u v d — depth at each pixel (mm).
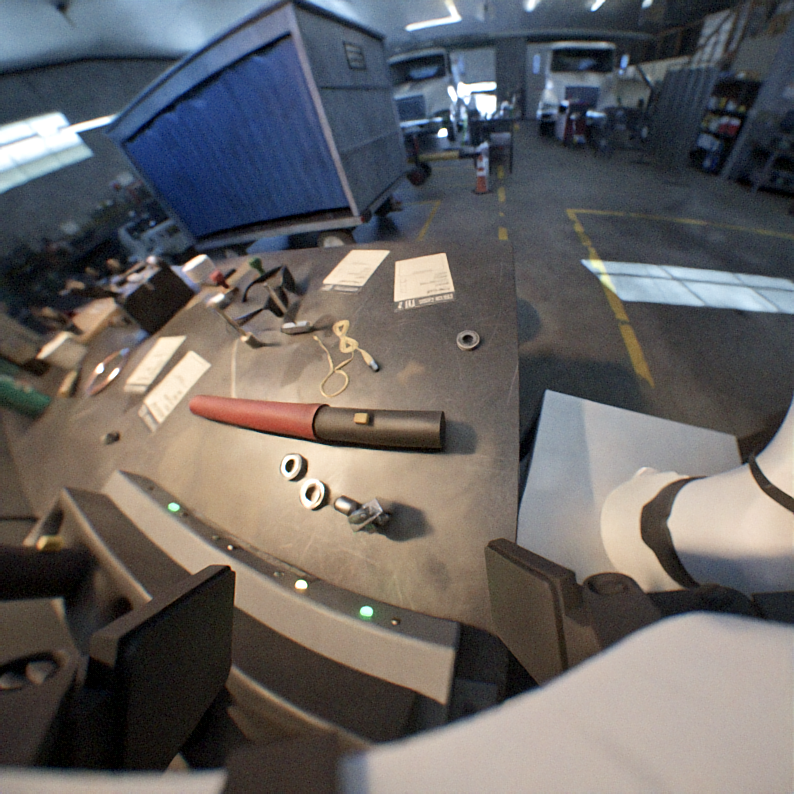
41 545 68
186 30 3613
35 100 2074
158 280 438
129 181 4375
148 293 421
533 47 8944
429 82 5522
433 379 294
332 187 1605
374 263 488
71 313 640
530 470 343
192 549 137
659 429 347
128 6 2133
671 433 338
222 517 193
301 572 158
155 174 1547
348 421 225
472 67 10112
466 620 137
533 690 196
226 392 307
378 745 51
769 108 2352
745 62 2462
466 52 9587
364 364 320
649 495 229
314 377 313
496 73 10211
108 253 4206
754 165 3065
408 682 89
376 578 162
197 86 1042
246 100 1138
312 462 235
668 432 341
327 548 178
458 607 144
